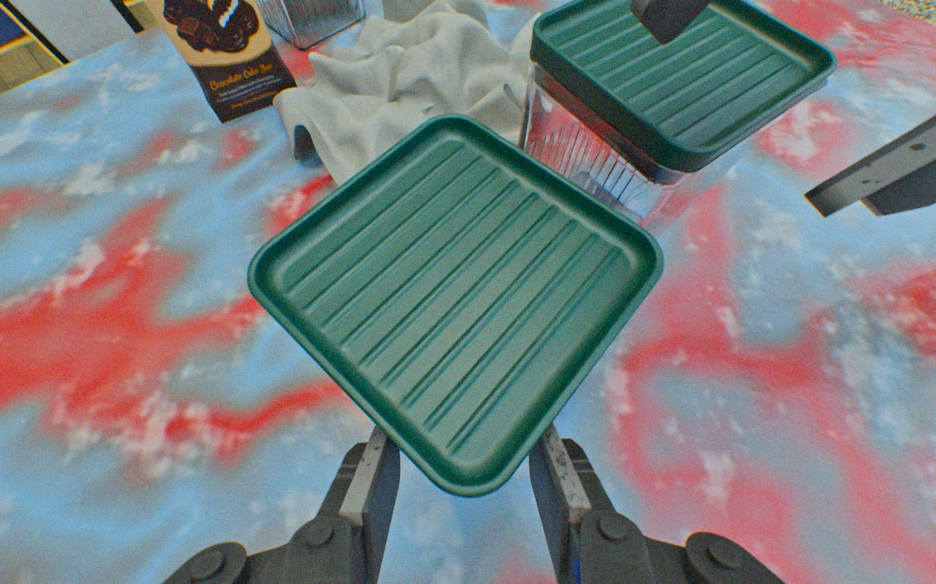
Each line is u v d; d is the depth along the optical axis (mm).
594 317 110
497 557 196
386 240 119
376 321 108
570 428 223
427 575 193
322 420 224
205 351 240
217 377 234
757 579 61
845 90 351
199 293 257
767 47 163
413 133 130
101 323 248
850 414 228
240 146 314
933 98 347
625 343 246
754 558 65
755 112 146
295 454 216
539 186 128
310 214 116
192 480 210
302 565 65
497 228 122
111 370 235
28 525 200
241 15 263
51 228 278
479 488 85
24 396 228
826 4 409
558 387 98
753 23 166
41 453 215
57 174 300
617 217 117
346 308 109
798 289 263
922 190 66
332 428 222
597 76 154
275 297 109
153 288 259
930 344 247
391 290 113
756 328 251
